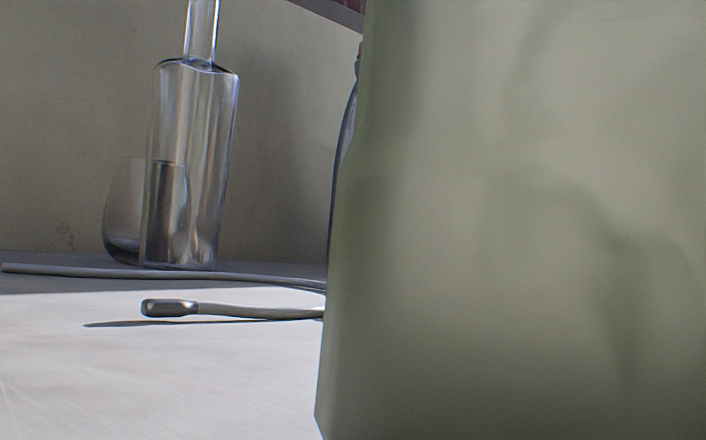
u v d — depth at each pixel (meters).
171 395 0.194
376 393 0.114
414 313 0.110
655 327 0.086
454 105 0.110
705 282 0.083
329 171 1.067
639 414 0.087
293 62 0.991
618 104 0.093
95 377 0.206
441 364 0.106
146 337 0.281
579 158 0.094
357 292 0.120
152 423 0.166
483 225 0.102
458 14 0.111
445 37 0.112
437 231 0.108
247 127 0.935
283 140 0.988
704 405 0.082
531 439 0.095
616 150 0.091
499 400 0.099
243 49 0.920
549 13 0.100
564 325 0.093
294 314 0.382
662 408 0.085
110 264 0.644
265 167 0.965
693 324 0.083
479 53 0.107
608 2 0.095
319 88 1.036
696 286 0.083
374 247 0.118
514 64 0.103
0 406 0.168
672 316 0.085
